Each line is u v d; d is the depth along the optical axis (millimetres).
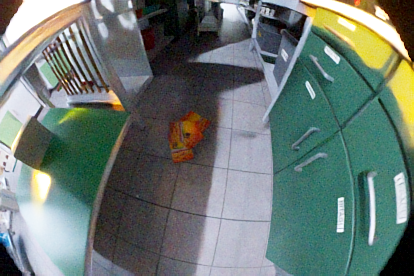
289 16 1268
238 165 796
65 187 473
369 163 121
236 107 1031
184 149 816
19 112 713
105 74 480
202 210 669
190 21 2272
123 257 496
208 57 1467
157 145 872
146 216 644
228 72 1288
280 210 476
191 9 1860
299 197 374
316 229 232
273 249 401
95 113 736
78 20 214
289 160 509
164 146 868
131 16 656
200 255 537
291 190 440
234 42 1789
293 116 516
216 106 1036
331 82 259
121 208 657
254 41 1345
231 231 603
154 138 900
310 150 370
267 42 1069
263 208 656
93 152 589
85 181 505
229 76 1249
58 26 139
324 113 305
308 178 352
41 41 110
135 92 1062
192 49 1611
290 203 419
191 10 2019
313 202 291
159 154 840
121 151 851
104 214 624
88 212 427
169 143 822
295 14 1124
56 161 549
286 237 357
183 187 735
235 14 3805
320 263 147
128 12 620
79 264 266
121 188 721
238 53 1554
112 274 413
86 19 229
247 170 778
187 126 823
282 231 400
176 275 468
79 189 479
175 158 805
